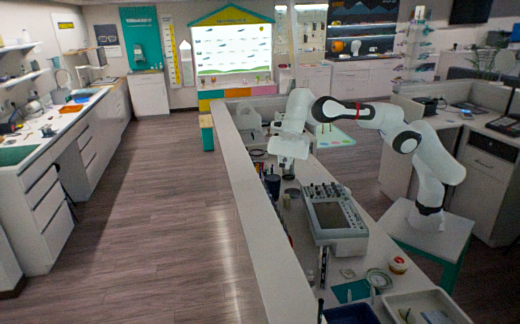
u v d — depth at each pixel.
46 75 3.941
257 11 6.096
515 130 2.226
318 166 1.933
